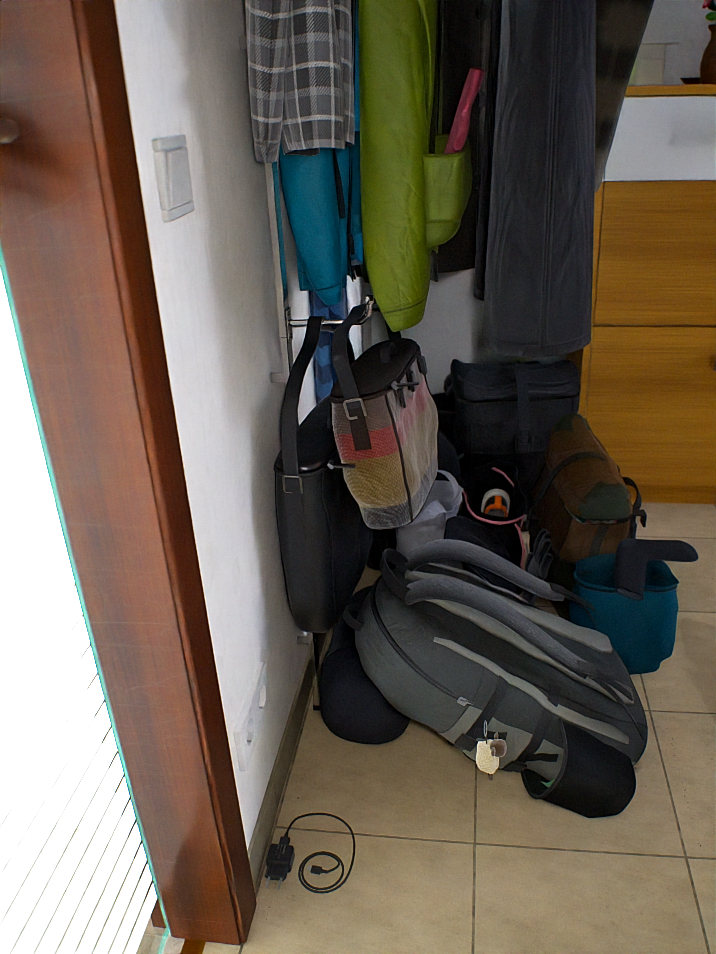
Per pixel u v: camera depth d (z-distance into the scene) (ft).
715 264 6.160
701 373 6.564
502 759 4.020
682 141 5.801
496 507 5.590
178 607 2.789
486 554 4.429
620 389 6.724
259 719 3.911
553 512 5.547
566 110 2.844
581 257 3.147
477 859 4.027
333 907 3.818
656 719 4.850
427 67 3.361
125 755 3.157
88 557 2.729
